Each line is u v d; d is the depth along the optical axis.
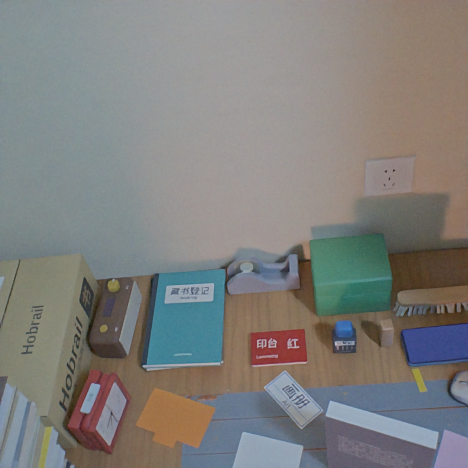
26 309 1.100
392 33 0.862
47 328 1.066
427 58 0.893
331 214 1.153
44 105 0.959
